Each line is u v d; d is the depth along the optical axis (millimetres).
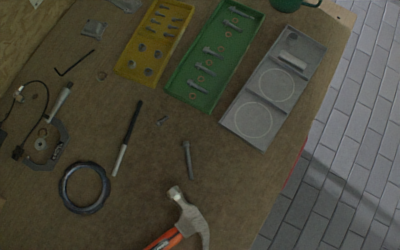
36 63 658
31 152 599
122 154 587
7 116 613
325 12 679
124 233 552
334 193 1404
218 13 676
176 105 620
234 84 630
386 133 1479
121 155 585
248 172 579
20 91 626
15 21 573
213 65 639
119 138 603
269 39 658
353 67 1587
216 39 657
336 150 1462
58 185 579
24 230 554
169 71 641
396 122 1494
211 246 543
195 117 612
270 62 639
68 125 613
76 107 624
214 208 562
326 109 1522
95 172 585
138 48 653
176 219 558
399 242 1322
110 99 627
